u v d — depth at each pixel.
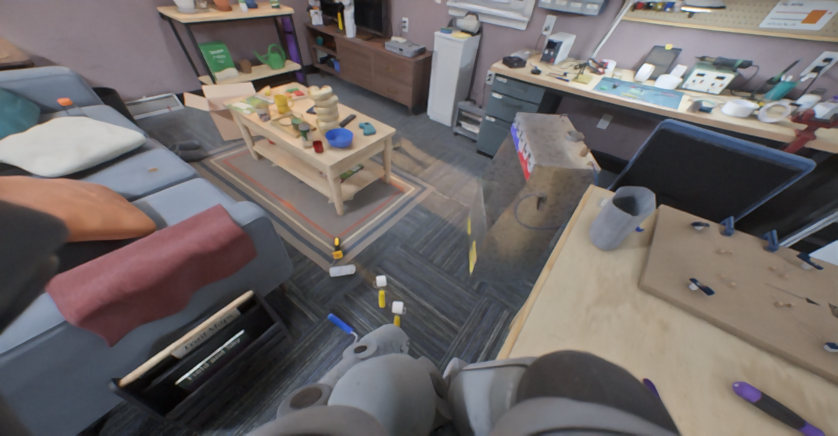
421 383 0.079
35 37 2.120
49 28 2.143
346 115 2.005
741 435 0.473
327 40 3.533
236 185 2.086
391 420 0.065
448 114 2.866
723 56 1.852
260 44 3.137
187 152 2.211
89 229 1.025
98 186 1.229
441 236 1.865
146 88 2.622
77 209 1.037
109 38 2.349
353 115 1.963
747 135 1.560
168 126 2.569
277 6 2.768
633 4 1.882
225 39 2.886
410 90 2.820
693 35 1.872
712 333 0.586
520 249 1.399
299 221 1.875
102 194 1.168
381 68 2.896
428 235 1.864
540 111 2.173
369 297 1.518
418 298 1.532
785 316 0.606
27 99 1.727
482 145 2.500
